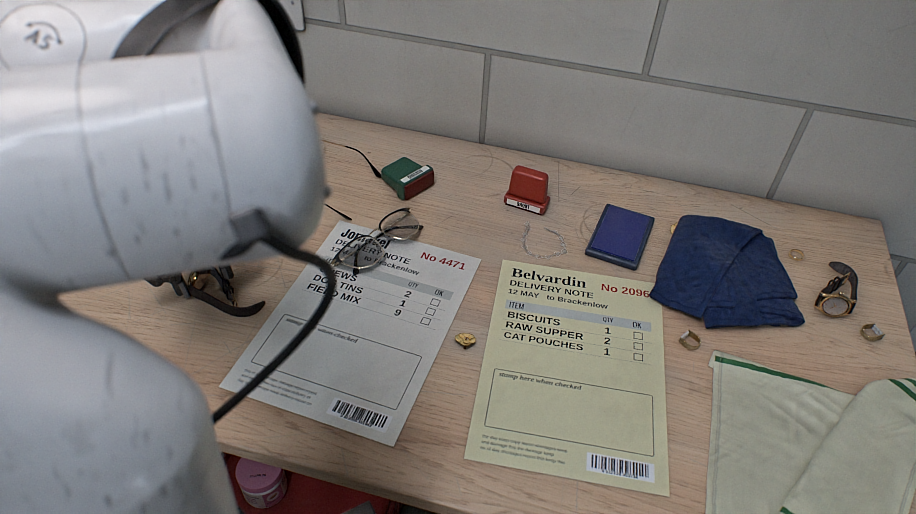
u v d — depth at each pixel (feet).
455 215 3.177
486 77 3.326
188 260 0.837
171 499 0.827
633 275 2.945
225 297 2.764
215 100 0.779
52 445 0.706
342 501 4.667
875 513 2.191
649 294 2.822
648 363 2.607
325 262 0.997
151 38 0.988
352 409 2.411
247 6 1.001
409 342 2.633
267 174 0.794
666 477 2.274
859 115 2.964
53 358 0.734
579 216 3.207
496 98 3.392
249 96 0.790
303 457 2.278
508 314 2.754
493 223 3.148
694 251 2.899
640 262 3.003
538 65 3.208
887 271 3.025
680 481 2.270
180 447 0.827
